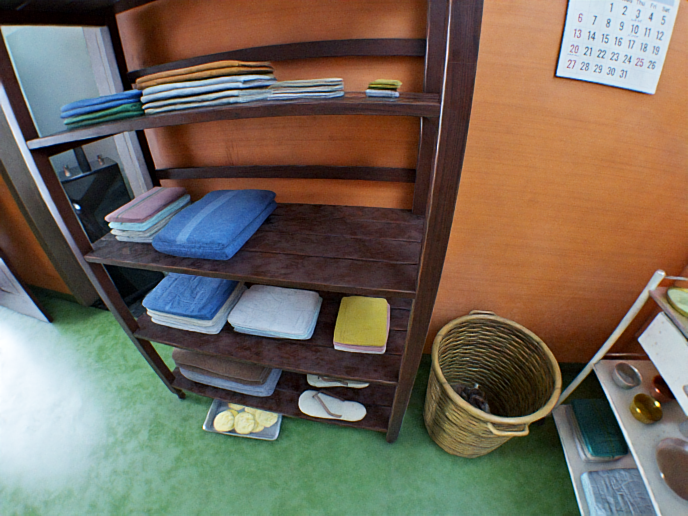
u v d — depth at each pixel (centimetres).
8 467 78.8
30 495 72.7
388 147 78.8
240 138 84.1
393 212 84.3
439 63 58.8
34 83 134.7
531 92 62.7
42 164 53.8
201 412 112.3
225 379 98.2
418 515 80.1
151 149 90.8
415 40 58.6
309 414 98.4
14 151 110.0
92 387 117.5
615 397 64.9
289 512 81.8
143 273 171.9
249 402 102.8
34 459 84.3
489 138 71.8
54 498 74.1
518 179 76.5
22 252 150.1
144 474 88.0
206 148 87.8
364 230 75.3
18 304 149.8
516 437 99.5
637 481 63.3
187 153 89.7
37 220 128.4
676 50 46.7
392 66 66.0
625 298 91.7
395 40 59.4
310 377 110.9
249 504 83.3
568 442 81.3
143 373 127.0
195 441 101.3
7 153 106.7
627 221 75.5
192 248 64.1
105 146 157.6
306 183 89.7
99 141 155.9
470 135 72.5
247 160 88.1
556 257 88.3
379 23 60.4
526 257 90.6
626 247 80.4
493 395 112.2
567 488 80.3
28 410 101.9
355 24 61.4
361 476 92.2
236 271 61.2
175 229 66.2
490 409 109.8
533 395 87.9
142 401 114.2
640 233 76.5
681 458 47.4
